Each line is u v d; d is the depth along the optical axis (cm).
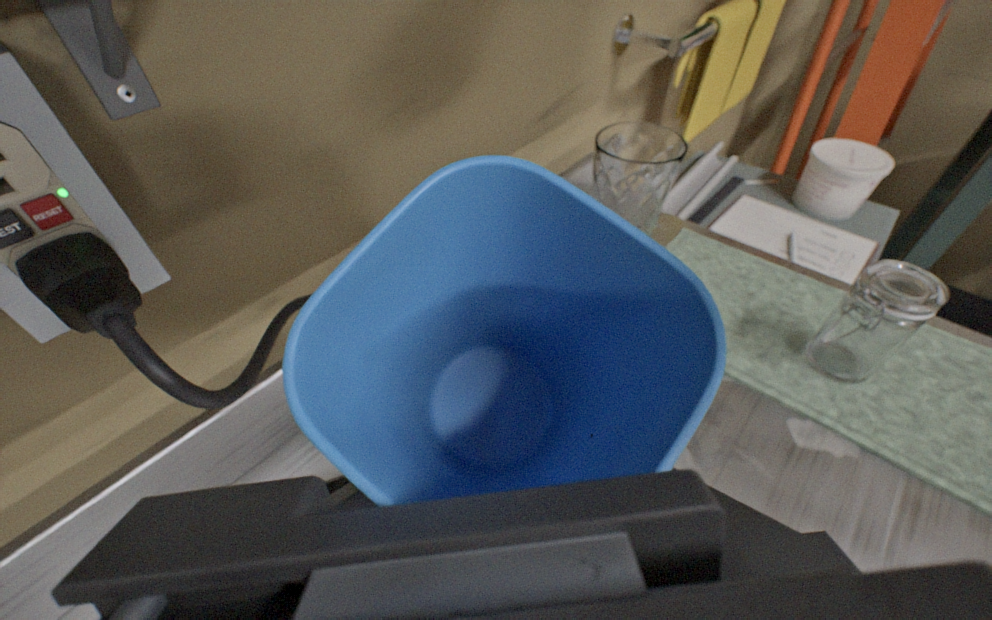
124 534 6.6
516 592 5.0
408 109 36.0
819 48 90.4
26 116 17.0
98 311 17.1
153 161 24.8
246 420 31.3
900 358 39.5
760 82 113.2
